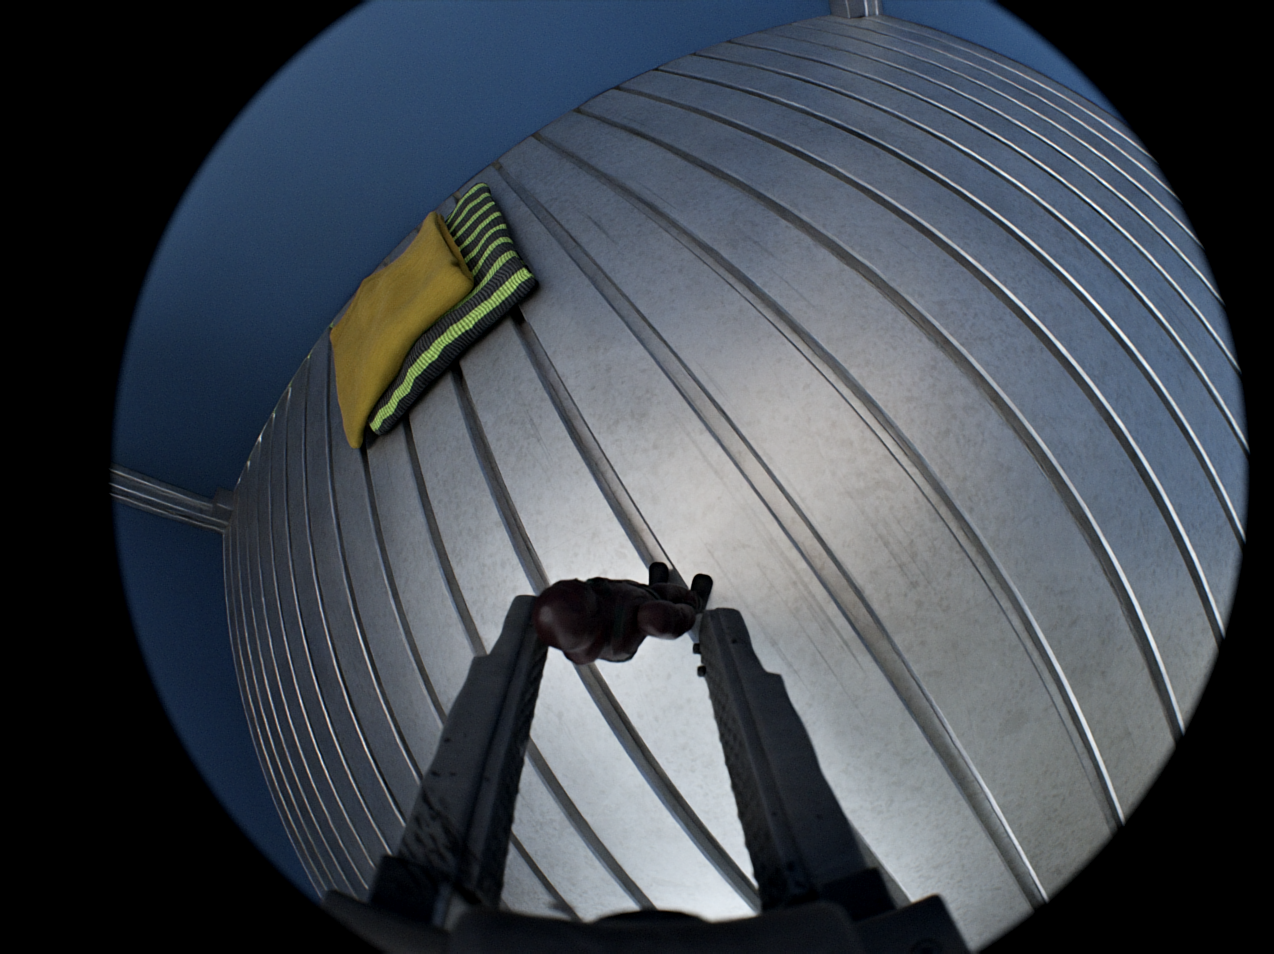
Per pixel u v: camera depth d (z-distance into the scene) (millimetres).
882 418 182
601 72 332
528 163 339
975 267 182
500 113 323
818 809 58
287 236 271
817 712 152
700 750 160
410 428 283
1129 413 131
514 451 231
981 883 92
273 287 300
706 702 166
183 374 257
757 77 288
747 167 245
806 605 166
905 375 178
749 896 131
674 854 146
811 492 178
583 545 203
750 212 231
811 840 50
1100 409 144
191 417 299
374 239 357
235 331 293
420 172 329
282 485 339
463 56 238
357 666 233
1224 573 82
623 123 315
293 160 212
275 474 355
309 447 329
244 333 305
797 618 166
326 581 266
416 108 261
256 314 304
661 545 192
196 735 196
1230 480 90
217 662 297
